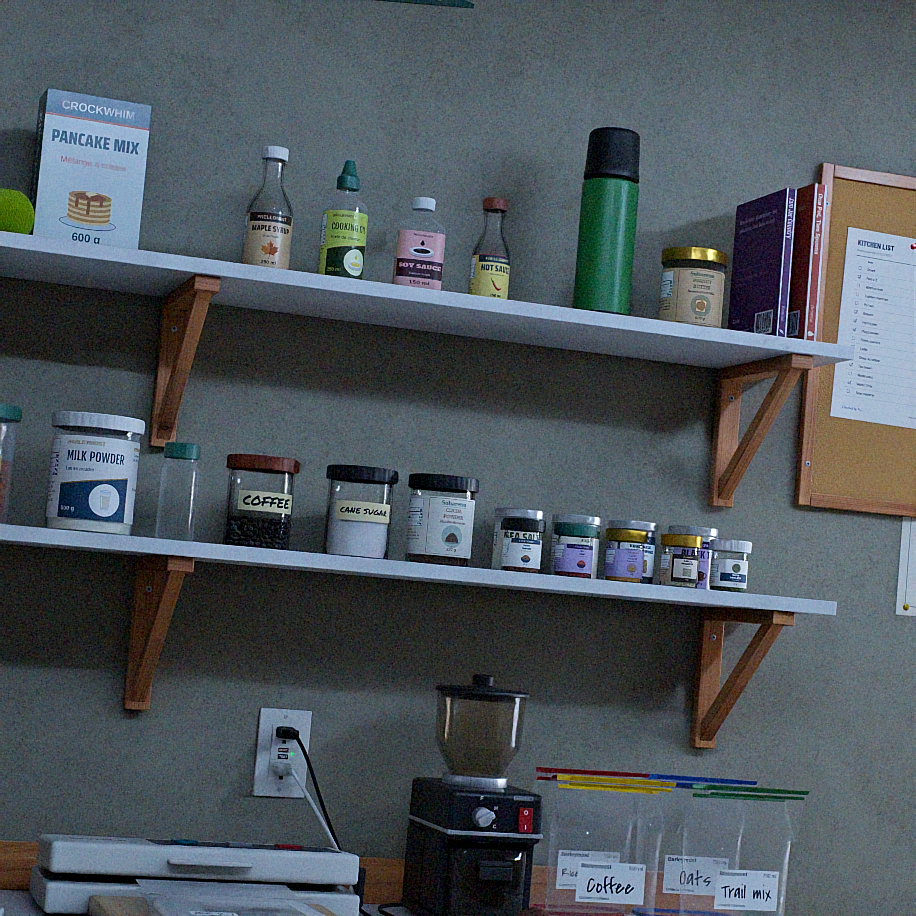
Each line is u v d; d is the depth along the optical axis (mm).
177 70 2728
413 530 2641
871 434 3006
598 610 2874
